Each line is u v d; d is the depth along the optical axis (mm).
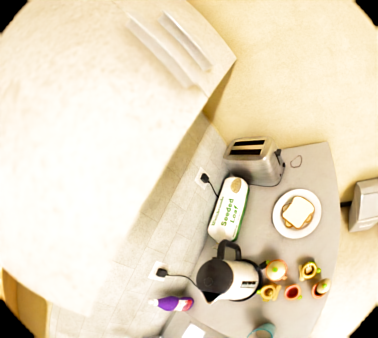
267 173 557
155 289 432
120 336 242
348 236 595
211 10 330
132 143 149
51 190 85
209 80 273
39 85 71
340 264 509
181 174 608
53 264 68
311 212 386
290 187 545
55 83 86
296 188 520
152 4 182
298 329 134
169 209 544
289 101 516
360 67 166
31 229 62
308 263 281
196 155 684
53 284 58
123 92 144
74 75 101
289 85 460
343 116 388
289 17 228
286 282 309
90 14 94
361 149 405
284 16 235
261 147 562
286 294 257
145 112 164
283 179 595
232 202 580
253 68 482
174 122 194
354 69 199
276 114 603
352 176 555
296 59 355
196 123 713
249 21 320
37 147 77
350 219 623
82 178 109
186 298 443
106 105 130
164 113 184
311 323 121
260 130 723
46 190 81
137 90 158
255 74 500
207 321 347
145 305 381
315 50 275
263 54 412
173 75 203
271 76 472
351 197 666
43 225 72
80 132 110
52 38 65
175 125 195
